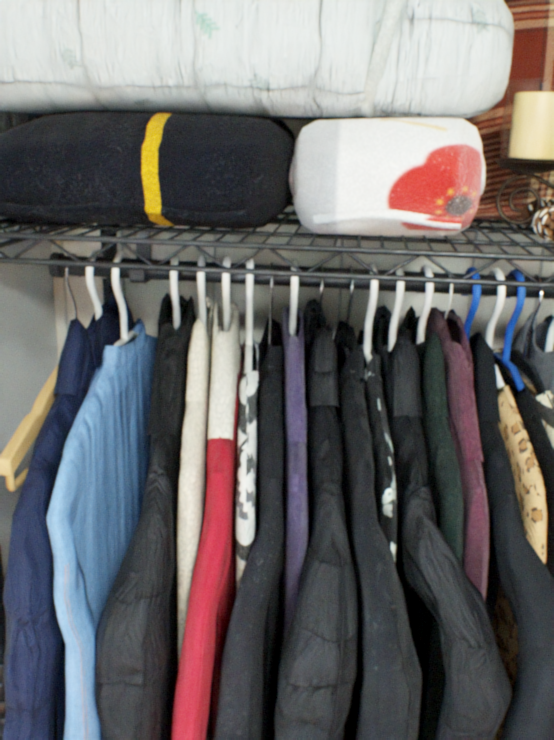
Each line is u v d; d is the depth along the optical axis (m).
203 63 0.675
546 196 0.878
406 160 0.668
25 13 0.682
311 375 0.831
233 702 0.717
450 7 0.653
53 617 0.741
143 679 0.709
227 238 1.174
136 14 0.667
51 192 0.724
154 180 0.698
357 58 0.660
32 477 0.778
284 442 0.829
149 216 0.725
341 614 0.684
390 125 0.685
